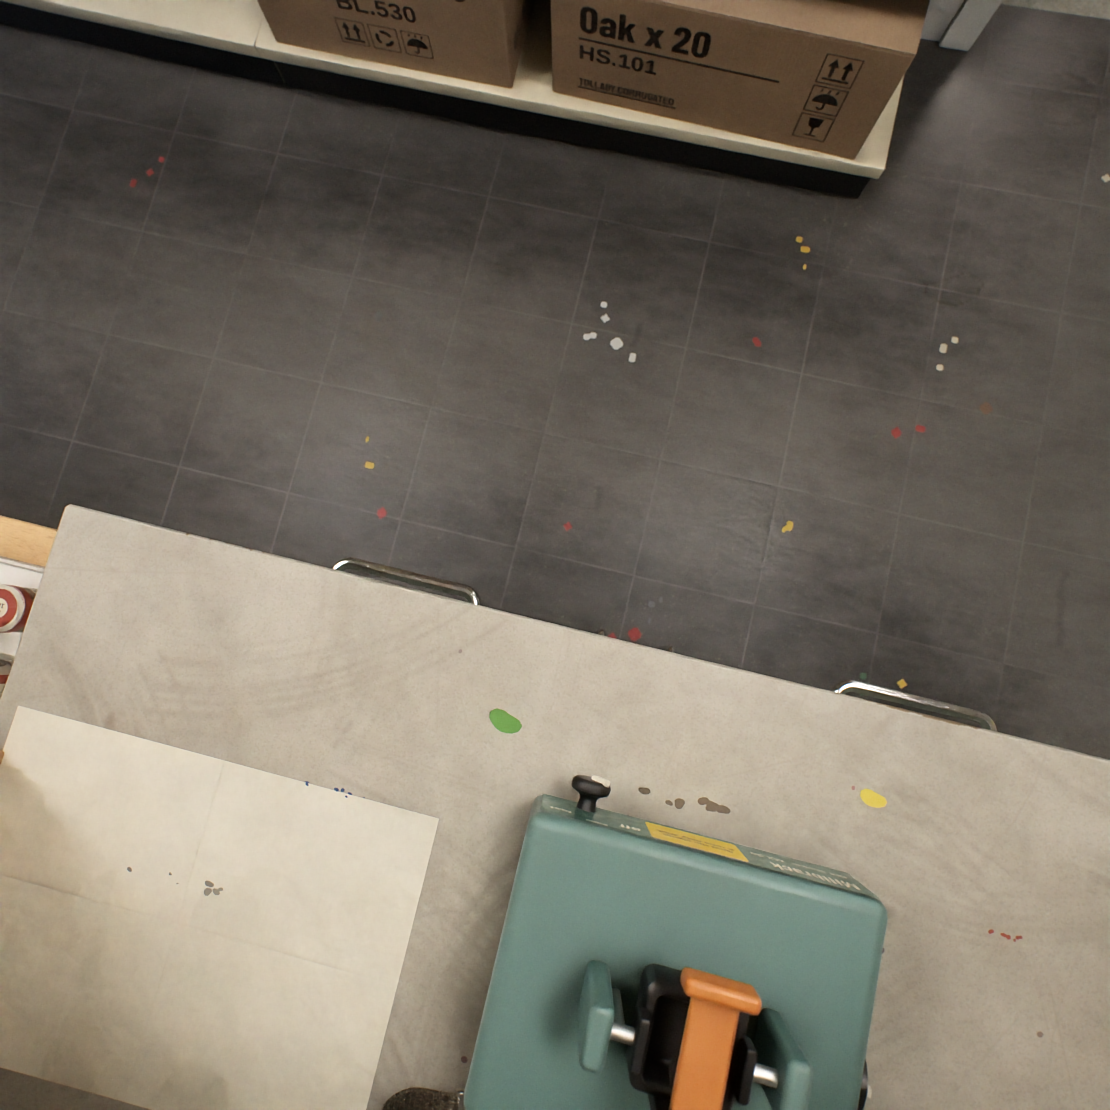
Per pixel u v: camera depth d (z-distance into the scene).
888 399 1.441
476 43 1.322
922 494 1.413
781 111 1.299
